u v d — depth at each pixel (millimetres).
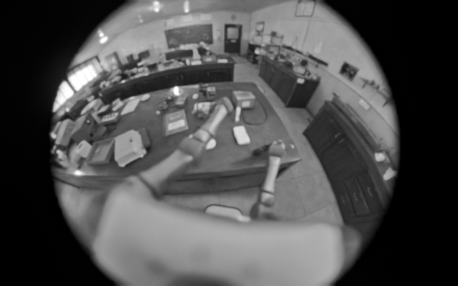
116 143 617
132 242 65
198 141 404
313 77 1886
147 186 196
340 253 72
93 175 551
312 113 2341
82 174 535
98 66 4196
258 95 1136
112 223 71
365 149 749
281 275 53
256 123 861
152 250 64
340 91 1416
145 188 190
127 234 68
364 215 653
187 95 1131
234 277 55
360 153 829
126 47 4086
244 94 904
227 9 3458
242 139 739
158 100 1103
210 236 77
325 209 1142
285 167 796
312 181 1418
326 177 1436
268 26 3001
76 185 988
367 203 655
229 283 52
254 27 4095
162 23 3691
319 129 1529
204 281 52
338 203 1147
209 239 75
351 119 1003
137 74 2014
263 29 3400
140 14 2011
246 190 1392
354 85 1081
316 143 1632
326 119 1349
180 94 1153
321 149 1523
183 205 1262
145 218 81
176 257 64
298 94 2193
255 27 4000
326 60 1481
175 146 725
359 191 795
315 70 1880
